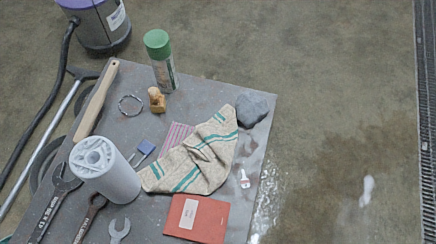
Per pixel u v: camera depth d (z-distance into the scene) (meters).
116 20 1.702
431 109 1.742
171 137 0.844
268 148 1.609
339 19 2.047
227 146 0.798
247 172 0.799
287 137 1.639
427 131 1.677
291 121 1.685
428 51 1.933
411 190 1.500
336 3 2.119
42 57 1.904
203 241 0.709
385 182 1.520
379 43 1.948
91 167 0.579
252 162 0.812
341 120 1.686
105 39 1.749
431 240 1.398
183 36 1.982
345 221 1.433
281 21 2.040
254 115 0.837
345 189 1.505
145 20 2.049
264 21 2.041
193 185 0.759
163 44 0.744
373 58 1.890
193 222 0.729
